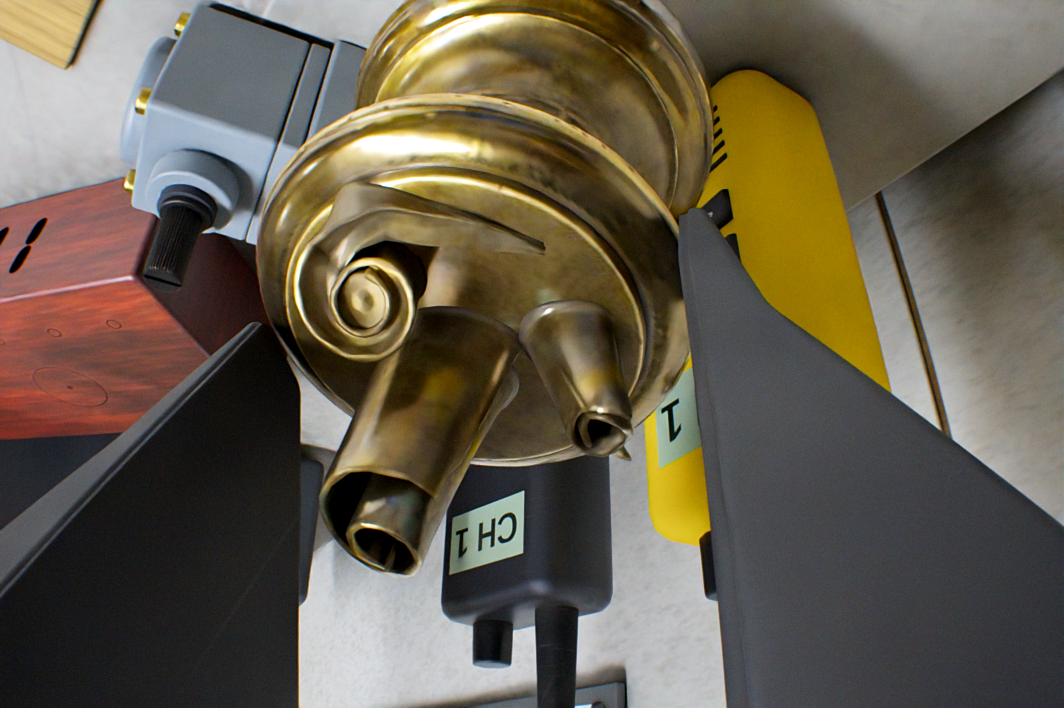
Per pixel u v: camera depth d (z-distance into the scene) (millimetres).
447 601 250
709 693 284
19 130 216
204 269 245
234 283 264
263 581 95
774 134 184
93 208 230
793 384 51
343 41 195
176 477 85
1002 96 201
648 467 183
